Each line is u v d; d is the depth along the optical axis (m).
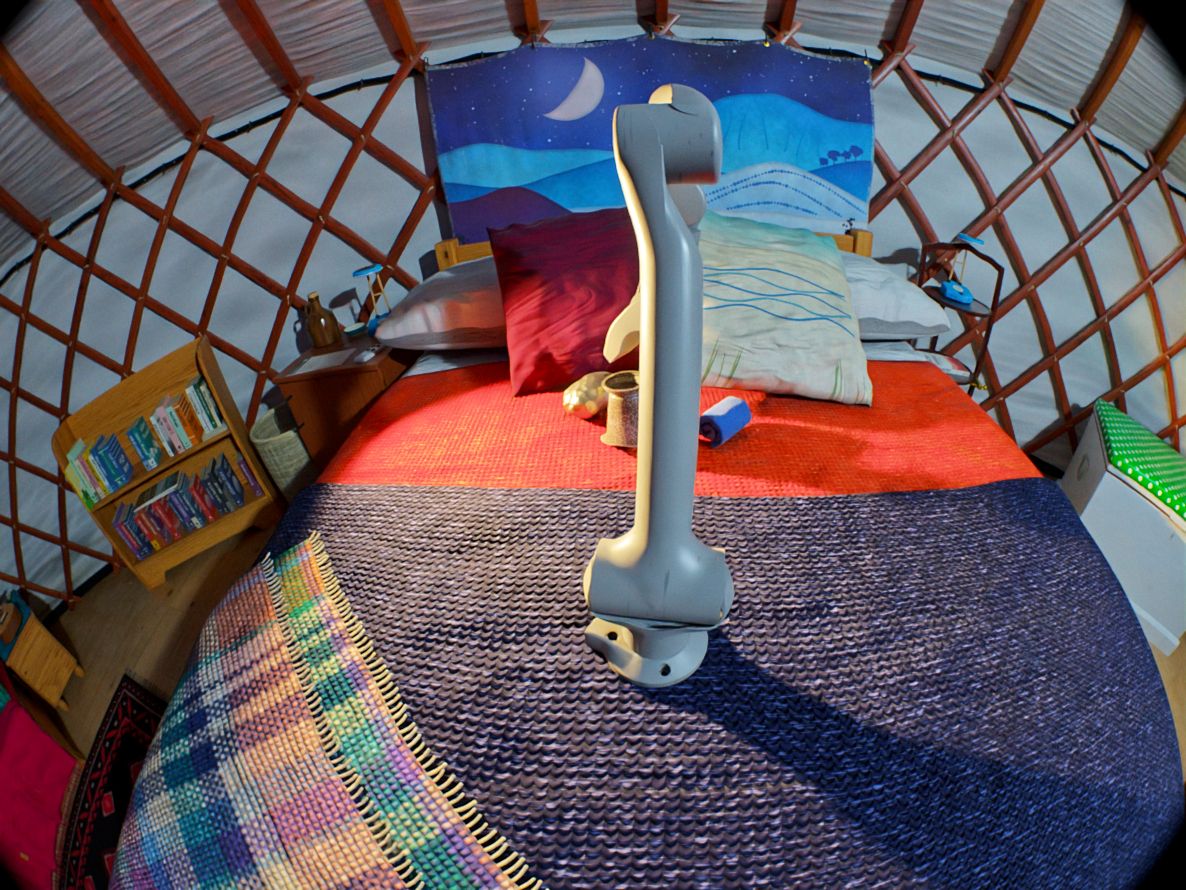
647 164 0.259
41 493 0.926
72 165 0.523
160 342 1.212
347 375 1.147
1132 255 0.568
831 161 1.081
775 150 1.097
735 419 0.669
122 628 1.057
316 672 0.399
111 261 0.928
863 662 0.359
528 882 0.233
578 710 0.371
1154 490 0.494
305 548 0.559
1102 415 0.792
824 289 0.753
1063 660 0.260
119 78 0.401
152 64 0.451
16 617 0.525
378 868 0.229
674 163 0.259
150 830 0.181
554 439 0.752
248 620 0.448
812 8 0.757
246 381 1.498
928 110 0.892
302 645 0.428
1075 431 1.085
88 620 1.050
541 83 1.049
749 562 0.491
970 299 1.022
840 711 0.324
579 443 0.733
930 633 0.362
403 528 0.591
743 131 1.070
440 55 1.053
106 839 0.340
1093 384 0.948
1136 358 0.716
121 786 0.536
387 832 0.264
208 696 0.350
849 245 1.206
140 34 0.322
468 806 0.291
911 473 0.596
